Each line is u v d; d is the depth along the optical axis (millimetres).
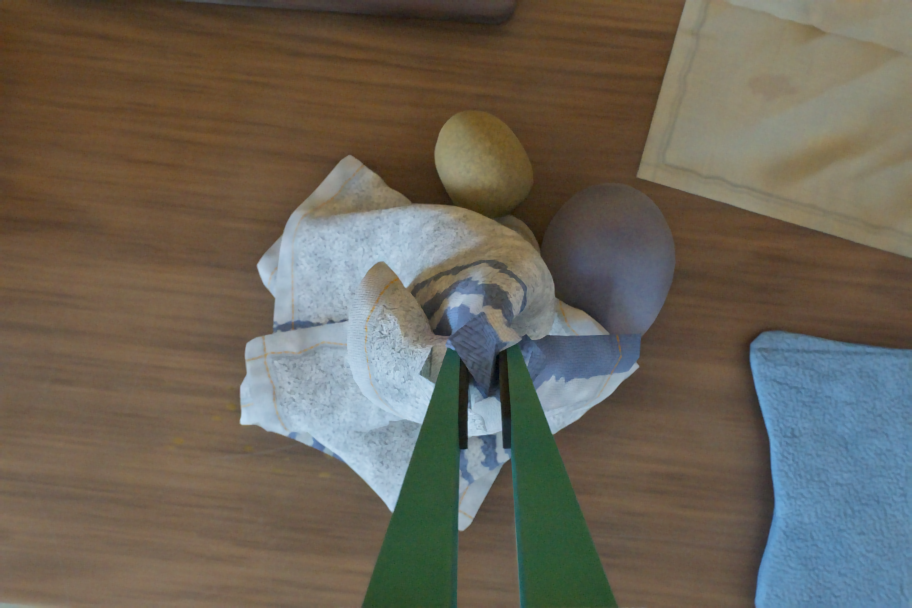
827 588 330
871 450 335
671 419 349
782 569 332
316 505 346
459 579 343
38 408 348
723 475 347
